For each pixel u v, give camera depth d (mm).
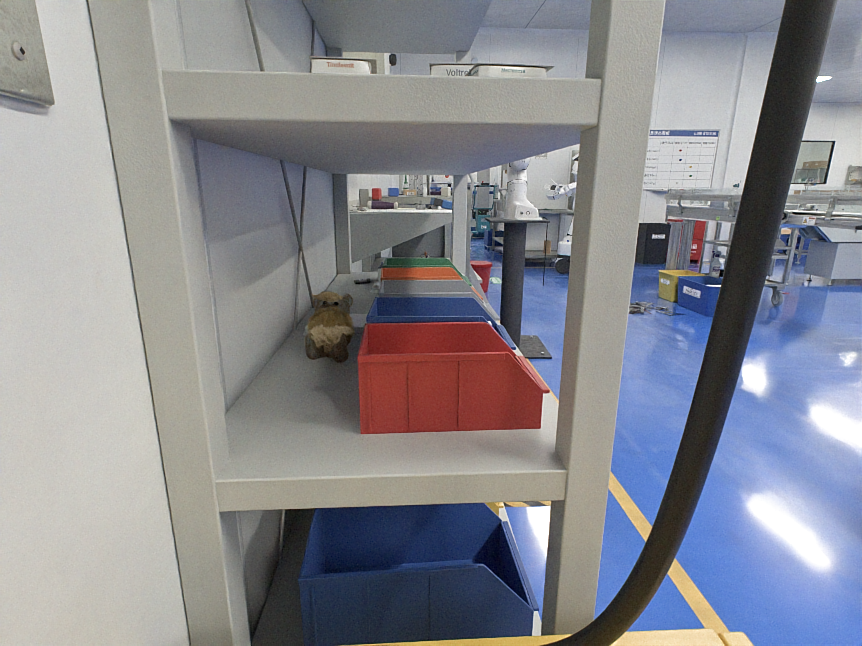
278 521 675
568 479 379
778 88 150
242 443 416
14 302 224
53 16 252
